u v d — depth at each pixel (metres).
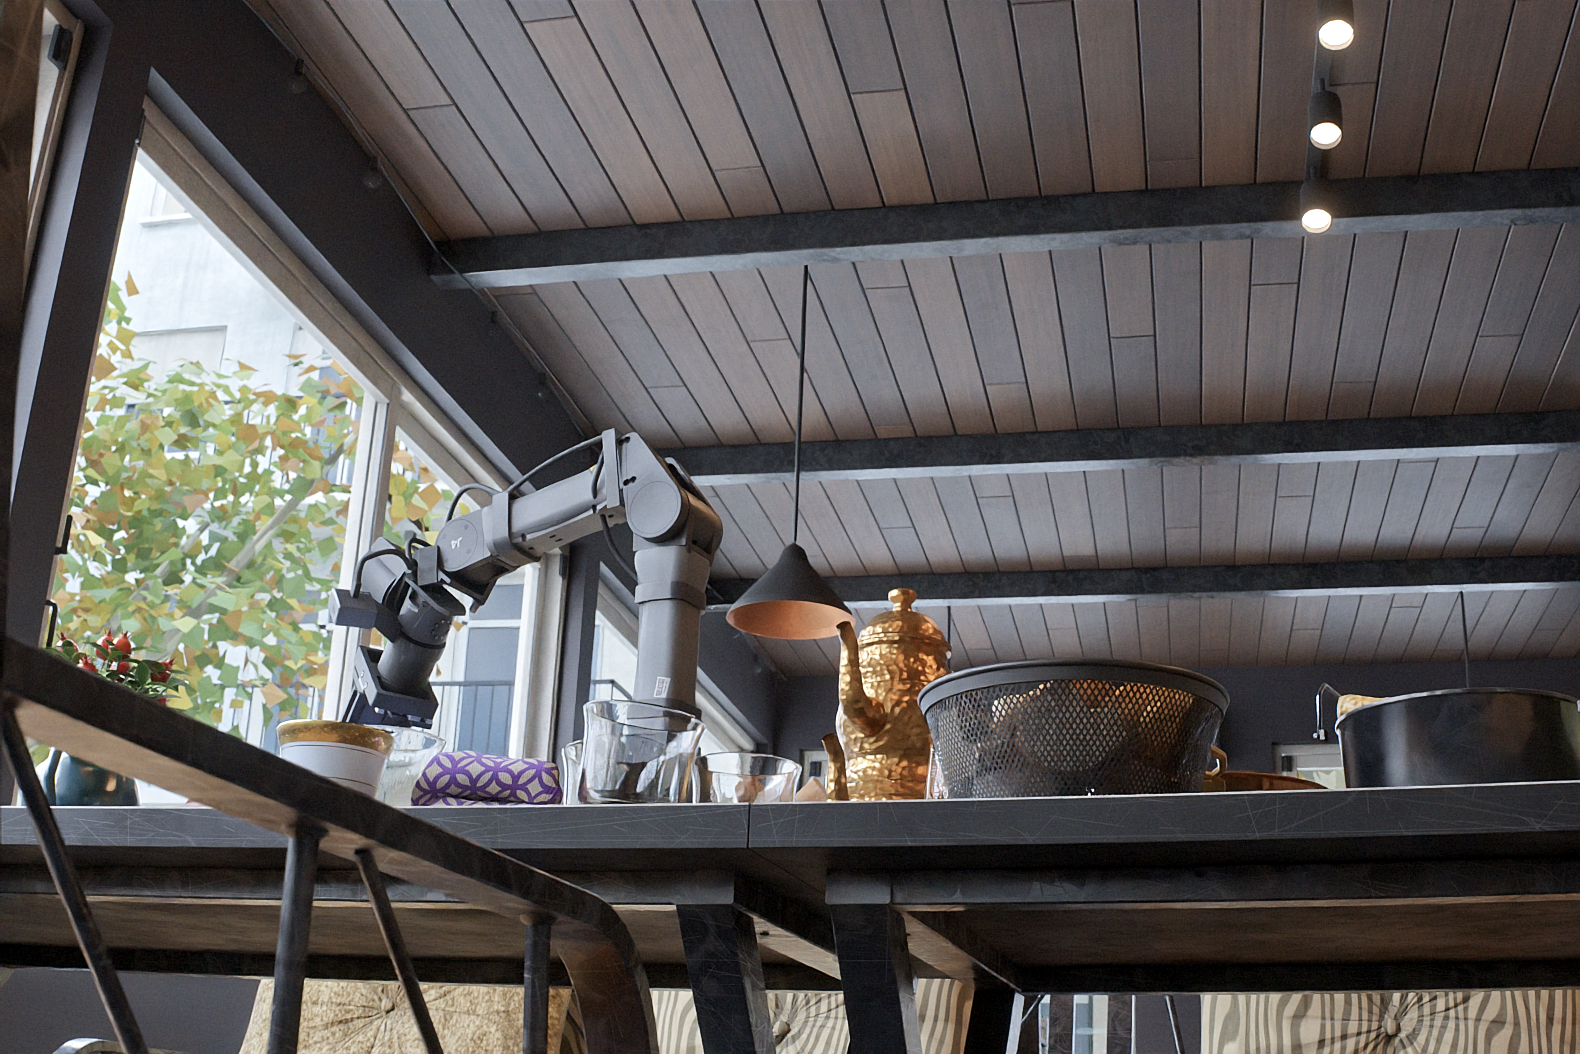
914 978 1.766
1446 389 5.087
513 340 5.064
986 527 6.325
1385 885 1.120
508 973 1.861
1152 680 1.153
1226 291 4.606
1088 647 7.631
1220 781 1.329
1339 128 3.584
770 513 6.277
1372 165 4.004
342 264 4.018
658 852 1.195
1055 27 3.590
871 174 4.156
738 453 5.694
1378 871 1.124
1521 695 1.091
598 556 5.766
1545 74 3.629
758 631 4.281
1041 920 1.422
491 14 3.627
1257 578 6.532
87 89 3.079
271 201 3.704
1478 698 1.092
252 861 1.326
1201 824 1.088
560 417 5.449
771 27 3.636
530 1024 0.800
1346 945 1.513
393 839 0.656
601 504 1.808
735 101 3.899
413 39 3.722
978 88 3.807
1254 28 3.554
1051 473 5.822
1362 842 1.073
